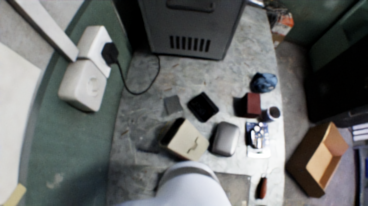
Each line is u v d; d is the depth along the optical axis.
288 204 1.301
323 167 1.421
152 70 0.502
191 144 0.378
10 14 0.087
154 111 0.474
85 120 0.297
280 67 1.608
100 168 0.377
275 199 0.463
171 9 0.321
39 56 0.150
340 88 1.071
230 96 0.516
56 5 0.148
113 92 0.417
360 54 0.833
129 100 0.472
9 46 0.101
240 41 0.575
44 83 0.170
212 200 0.101
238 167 0.471
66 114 0.233
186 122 0.359
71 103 0.233
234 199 0.384
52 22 0.143
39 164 0.173
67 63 0.212
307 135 1.431
